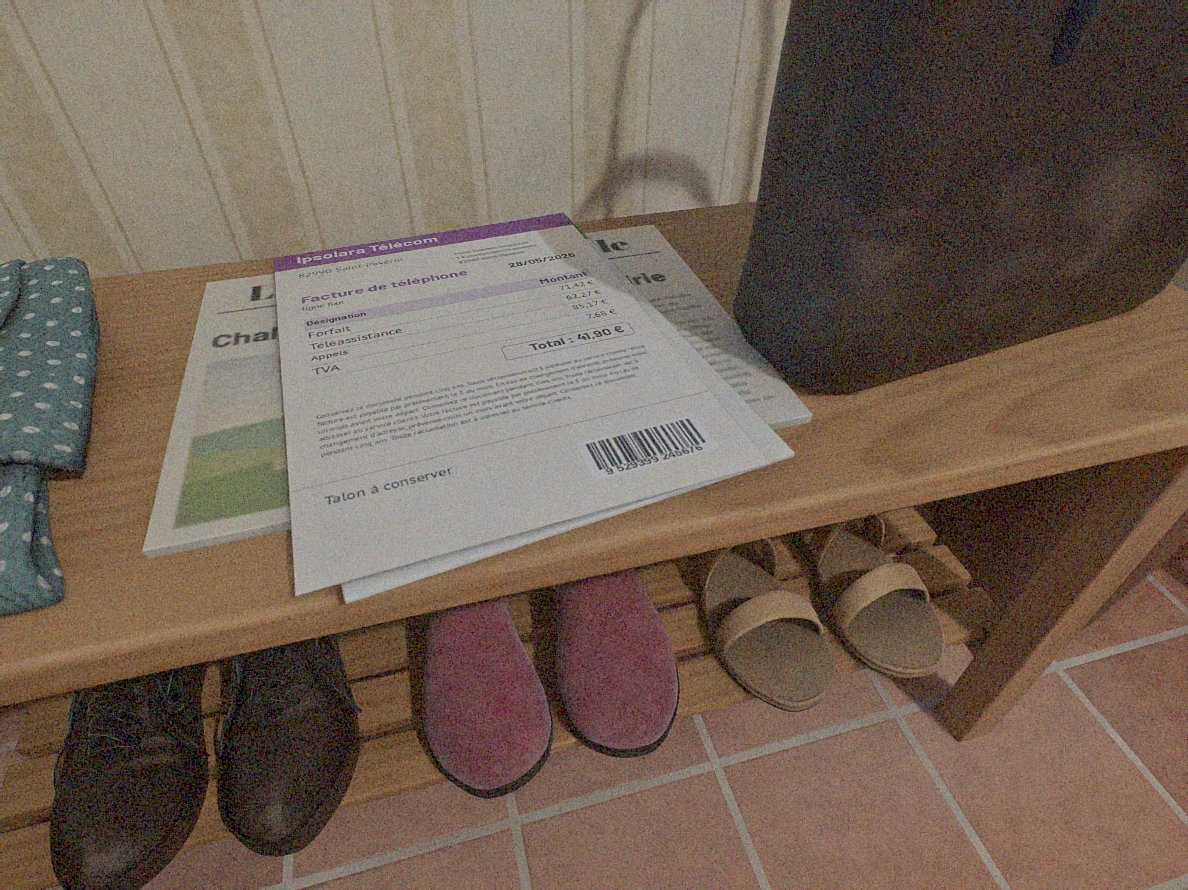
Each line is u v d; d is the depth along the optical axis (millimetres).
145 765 481
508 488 305
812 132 298
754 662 578
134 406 364
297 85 462
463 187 536
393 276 448
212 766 530
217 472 319
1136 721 699
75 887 436
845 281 317
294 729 498
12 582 262
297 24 440
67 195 469
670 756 673
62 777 478
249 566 286
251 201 502
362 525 289
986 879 595
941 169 288
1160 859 606
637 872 598
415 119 495
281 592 276
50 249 488
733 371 377
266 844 457
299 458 320
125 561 288
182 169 477
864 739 685
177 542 288
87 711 488
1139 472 451
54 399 329
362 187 516
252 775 474
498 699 514
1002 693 614
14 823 511
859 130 278
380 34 455
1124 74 297
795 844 615
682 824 627
